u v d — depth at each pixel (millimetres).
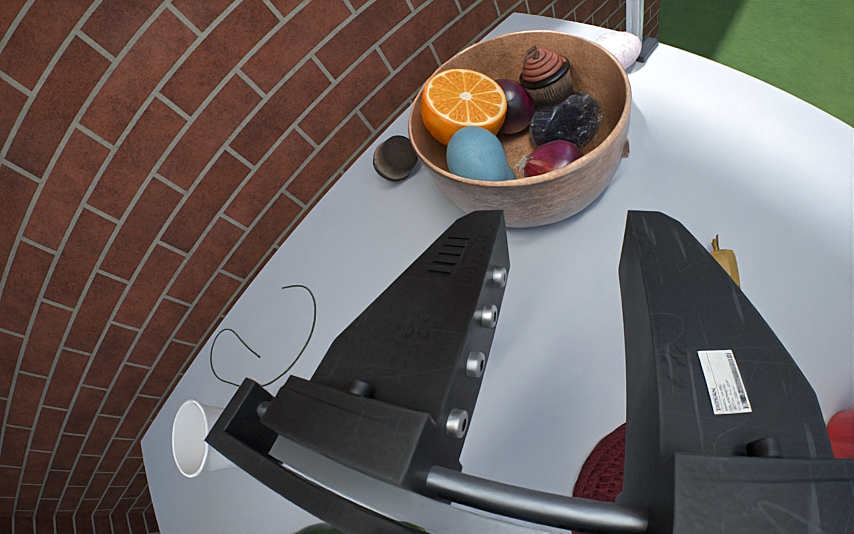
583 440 252
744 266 231
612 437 235
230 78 431
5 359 363
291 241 546
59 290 404
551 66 302
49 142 296
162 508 461
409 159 440
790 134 233
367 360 72
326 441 52
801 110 230
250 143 519
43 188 318
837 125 199
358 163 544
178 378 701
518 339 318
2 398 377
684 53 337
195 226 538
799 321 187
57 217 354
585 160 232
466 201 310
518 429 283
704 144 288
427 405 59
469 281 81
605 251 308
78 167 345
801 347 179
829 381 154
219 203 545
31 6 189
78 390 513
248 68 439
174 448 297
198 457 313
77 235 391
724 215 256
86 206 381
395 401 62
